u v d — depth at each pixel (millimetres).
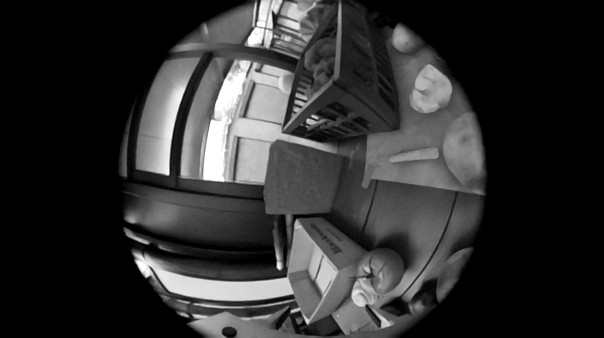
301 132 321
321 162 278
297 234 338
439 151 90
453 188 70
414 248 107
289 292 694
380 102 117
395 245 140
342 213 286
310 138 370
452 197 70
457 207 61
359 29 85
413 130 129
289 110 345
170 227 304
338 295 171
